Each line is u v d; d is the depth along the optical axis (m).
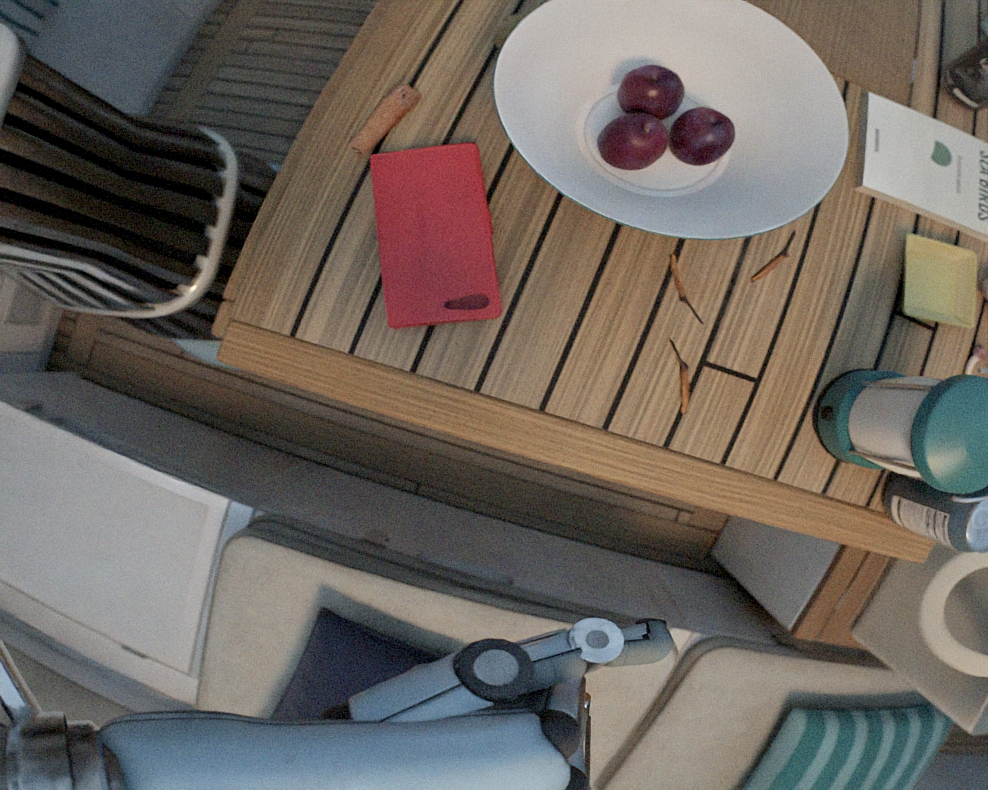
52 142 0.361
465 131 0.426
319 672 0.599
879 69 0.402
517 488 1.195
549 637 0.166
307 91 1.145
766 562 0.945
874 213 0.416
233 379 1.202
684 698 0.752
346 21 1.127
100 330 1.208
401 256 0.417
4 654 0.101
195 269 0.577
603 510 1.192
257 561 0.688
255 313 0.443
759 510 0.439
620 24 0.352
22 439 0.820
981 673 0.432
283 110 1.151
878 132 0.395
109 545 0.827
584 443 0.441
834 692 0.736
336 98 0.426
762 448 0.436
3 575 0.848
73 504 0.824
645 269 0.429
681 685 0.760
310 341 0.443
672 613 0.863
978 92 0.358
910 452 0.309
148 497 0.816
